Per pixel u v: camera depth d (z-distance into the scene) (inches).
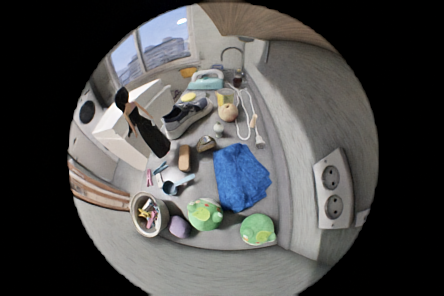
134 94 19.23
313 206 4.88
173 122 12.47
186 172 12.18
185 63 31.05
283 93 9.35
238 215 9.74
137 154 18.41
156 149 10.47
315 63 2.51
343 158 2.29
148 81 34.33
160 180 11.22
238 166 11.13
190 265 4.10
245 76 28.78
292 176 8.78
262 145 13.00
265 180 11.10
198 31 14.73
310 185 5.84
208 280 2.54
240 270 3.83
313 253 2.31
